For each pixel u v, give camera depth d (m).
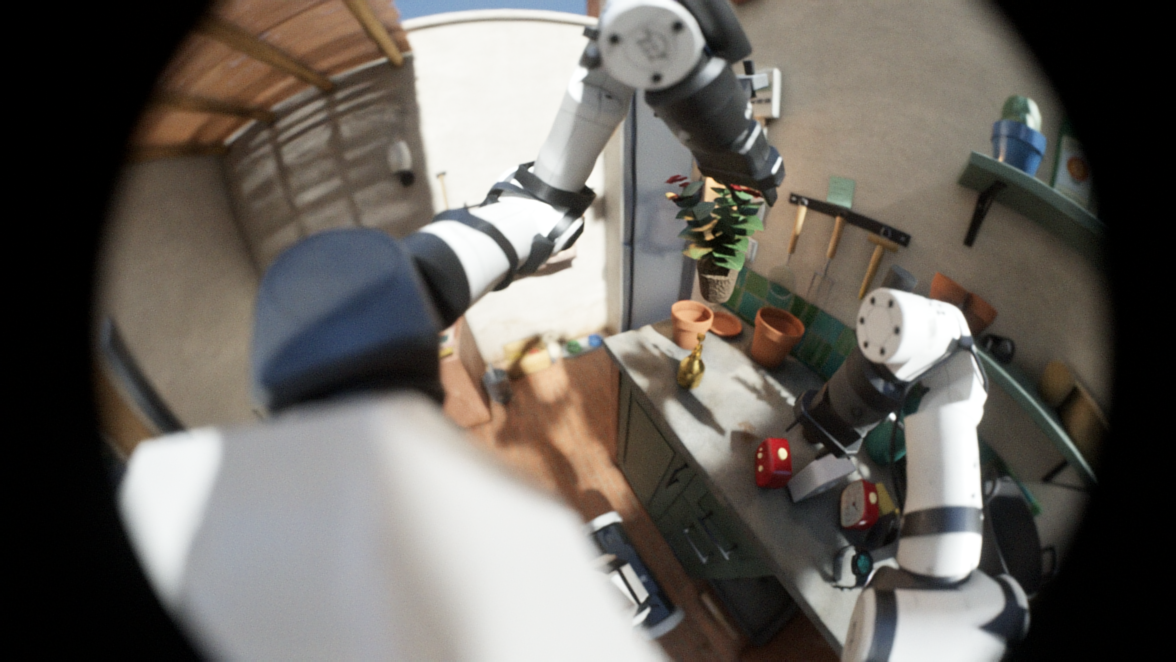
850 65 0.186
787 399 0.557
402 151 0.806
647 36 0.079
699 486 0.516
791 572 0.234
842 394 0.188
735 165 0.202
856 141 0.293
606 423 1.527
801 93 0.345
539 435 1.453
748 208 0.292
